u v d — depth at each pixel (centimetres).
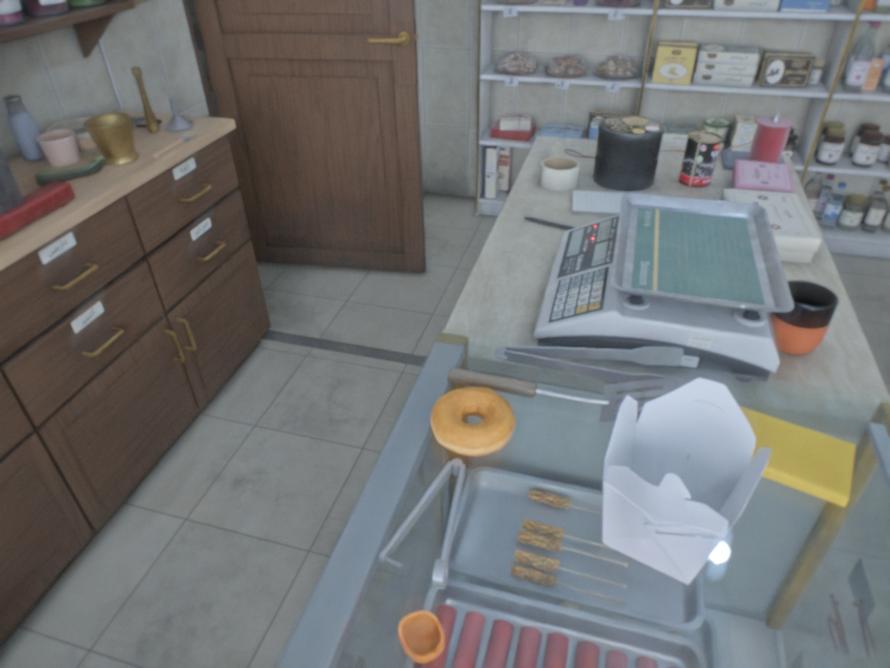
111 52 206.0
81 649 153.5
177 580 168.0
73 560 173.0
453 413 74.3
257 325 236.1
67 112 193.3
